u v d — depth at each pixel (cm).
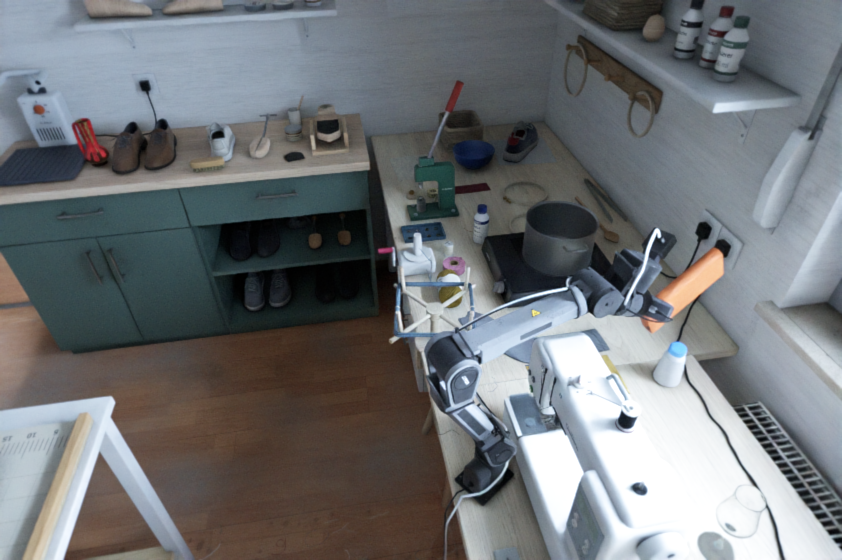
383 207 272.8
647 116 172.6
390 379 233.2
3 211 195.5
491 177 215.3
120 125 227.7
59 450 117.1
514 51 235.3
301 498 191.7
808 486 115.8
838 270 123.2
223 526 184.4
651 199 175.9
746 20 114.5
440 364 84.7
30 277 213.7
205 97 226.3
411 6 217.5
